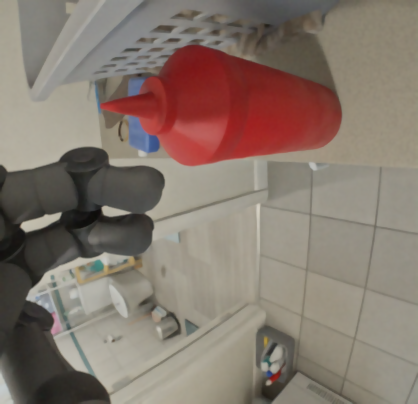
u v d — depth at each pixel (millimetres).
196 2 157
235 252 1756
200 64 131
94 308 2833
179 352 1332
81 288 2696
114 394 1062
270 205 1450
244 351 1586
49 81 231
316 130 217
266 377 1789
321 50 247
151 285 2943
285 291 1492
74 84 697
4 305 54
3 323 53
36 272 68
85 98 728
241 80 136
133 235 74
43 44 365
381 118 221
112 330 2776
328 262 1240
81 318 2905
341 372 1282
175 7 160
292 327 1502
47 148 677
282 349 1473
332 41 235
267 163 1402
